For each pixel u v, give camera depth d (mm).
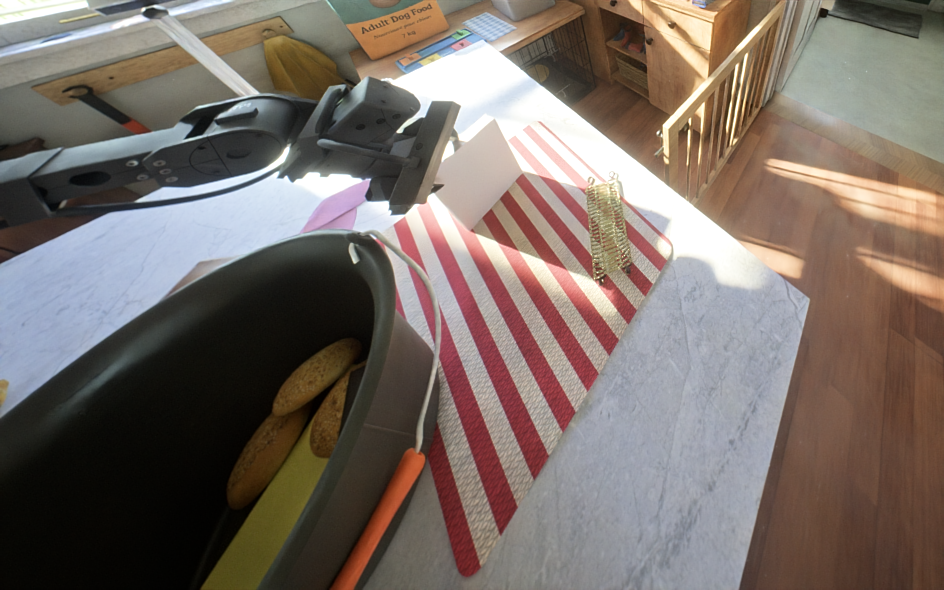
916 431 752
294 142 344
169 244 543
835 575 610
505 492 312
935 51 2054
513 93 844
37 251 544
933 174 1311
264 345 338
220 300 306
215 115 300
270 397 348
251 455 309
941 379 821
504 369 387
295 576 200
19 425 232
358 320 387
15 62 781
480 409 359
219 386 315
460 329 422
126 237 558
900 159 1380
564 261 486
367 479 250
